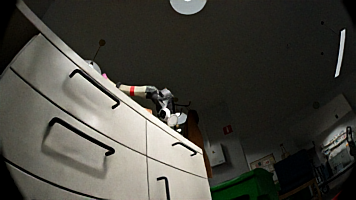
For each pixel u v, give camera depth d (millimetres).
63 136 282
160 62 2369
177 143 669
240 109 3448
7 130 163
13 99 195
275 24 2061
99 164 334
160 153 578
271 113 3793
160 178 478
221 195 1148
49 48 325
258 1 1799
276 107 3636
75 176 260
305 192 1966
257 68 2664
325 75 3049
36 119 236
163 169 543
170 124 834
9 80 195
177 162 647
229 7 1862
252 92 3100
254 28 2105
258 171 1089
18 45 304
